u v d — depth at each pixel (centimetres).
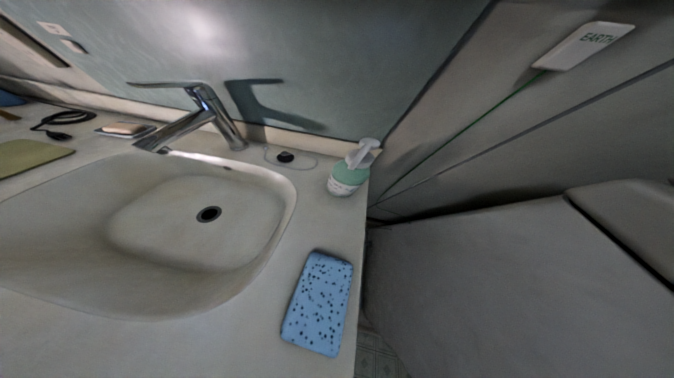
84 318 14.7
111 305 16.0
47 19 22.2
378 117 25.1
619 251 16.7
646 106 16.9
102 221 30.2
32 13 21.9
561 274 19.8
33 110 39.9
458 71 17.8
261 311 16.3
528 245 23.7
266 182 37.5
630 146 21.2
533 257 22.7
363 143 15.7
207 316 15.6
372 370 54.9
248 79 24.0
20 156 27.8
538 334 19.8
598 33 12.5
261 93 25.9
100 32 22.3
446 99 20.9
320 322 14.1
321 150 36.9
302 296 15.3
